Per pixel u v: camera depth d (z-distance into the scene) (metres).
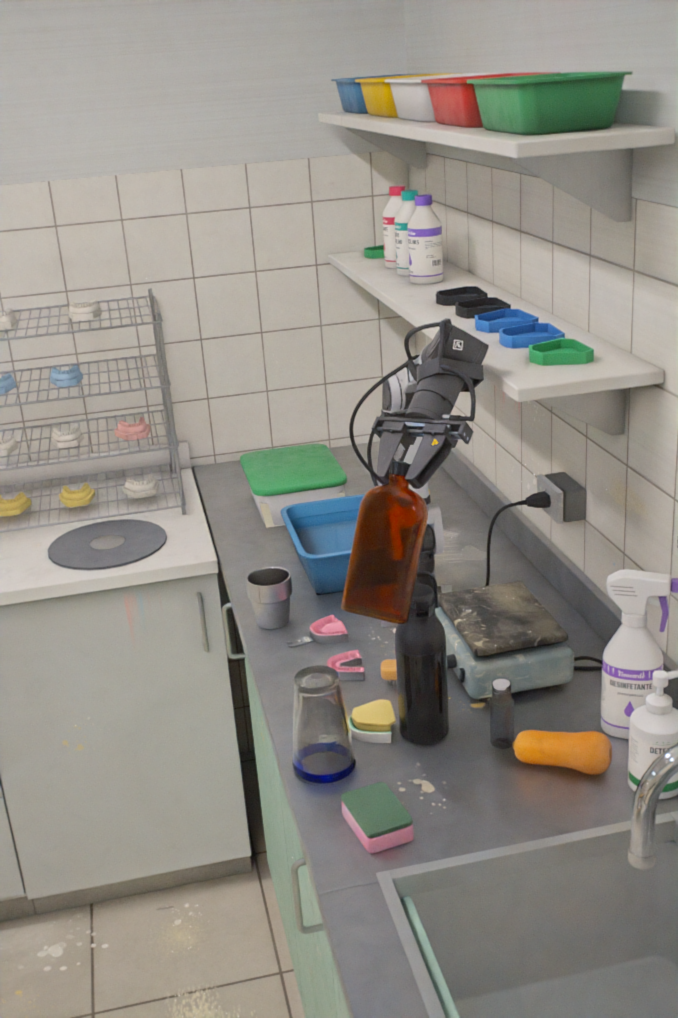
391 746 1.607
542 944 1.444
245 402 2.776
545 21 1.784
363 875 1.358
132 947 2.475
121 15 2.408
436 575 2.122
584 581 1.902
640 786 1.027
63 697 2.326
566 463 1.944
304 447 2.586
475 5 2.081
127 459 2.745
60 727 2.350
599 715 1.645
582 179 1.534
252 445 2.821
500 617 1.739
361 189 2.647
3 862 2.440
